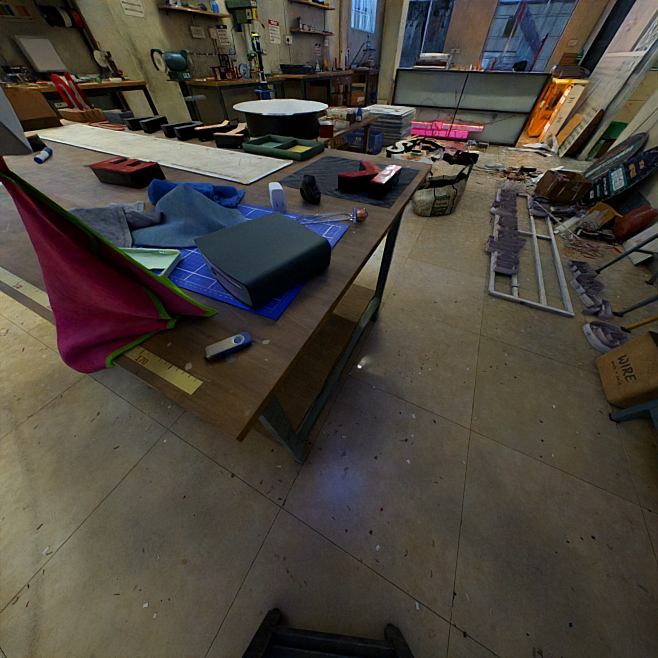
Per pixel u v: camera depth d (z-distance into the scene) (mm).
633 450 931
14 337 1257
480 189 2753
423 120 4320
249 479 852
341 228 471
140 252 391
